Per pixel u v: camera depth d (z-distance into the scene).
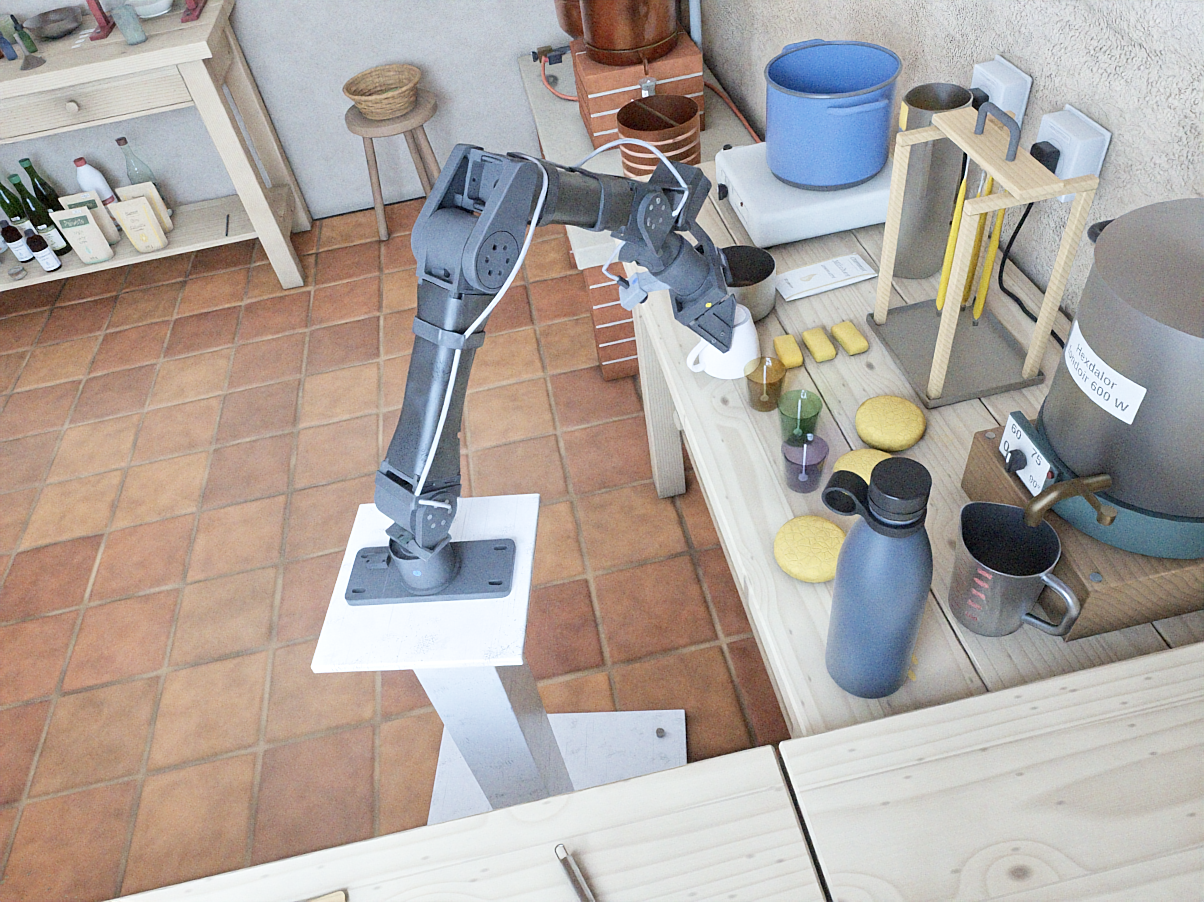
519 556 0.950
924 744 0.722
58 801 1.726
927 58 1.445
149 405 2.621
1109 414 0.720
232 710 1.824
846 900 0.647
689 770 0.733
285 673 1.873
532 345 2.587
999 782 0.693
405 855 0.713
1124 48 0.994
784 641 0.876
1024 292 1.218
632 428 2.278
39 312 3.099
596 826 0.710
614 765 1.619
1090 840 0.654
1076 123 1.057
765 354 1.196
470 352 0.815
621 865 0.685
